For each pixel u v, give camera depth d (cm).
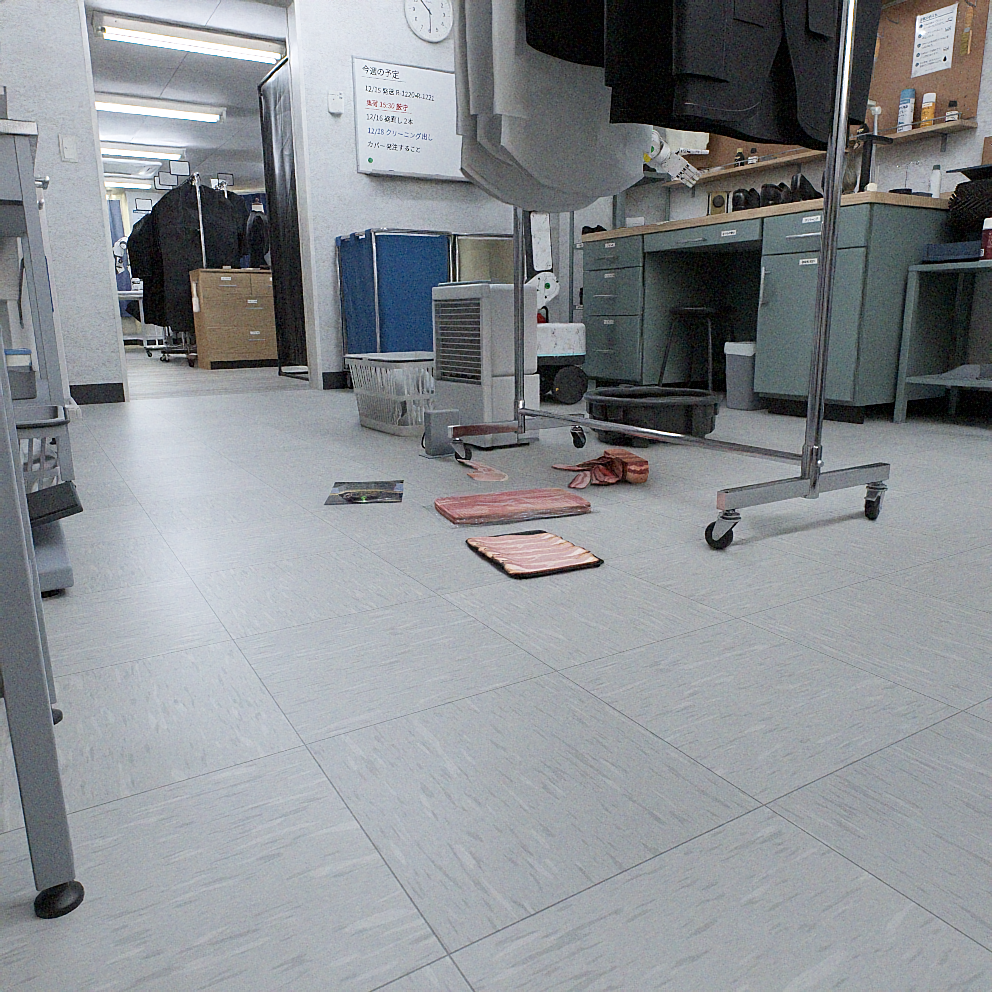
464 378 252.5
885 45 322.5
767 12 139.3
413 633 106.5
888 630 105.3
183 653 101.2
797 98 147.2
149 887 59.6
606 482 194.7
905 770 73.3
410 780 72.8
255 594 122.4
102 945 54.1
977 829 64.9
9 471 50.3
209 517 170.3
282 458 240.5
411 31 453.9
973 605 113.8
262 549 146.2
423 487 197.1
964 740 78.3
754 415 324.4
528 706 86.3
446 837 64.8
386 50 448.6
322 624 110.1
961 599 116.2
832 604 114.9
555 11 175.3
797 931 54.5
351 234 424.0
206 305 647.7
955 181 307.9
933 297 302.3
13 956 53.3
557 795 70.2
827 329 142.6
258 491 195.2
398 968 51.9
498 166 202.7
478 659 98.2
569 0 179.3
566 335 364.2
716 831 65.1
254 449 257.7
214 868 61.5
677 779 72.4
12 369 222.7
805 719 82.7
